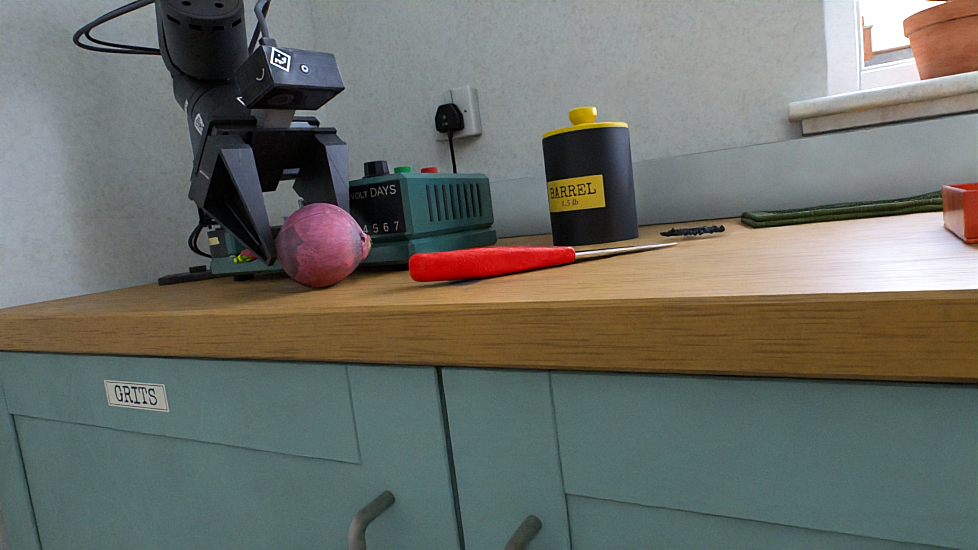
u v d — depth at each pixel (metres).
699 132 0.830
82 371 0.509
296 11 1.092
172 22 0.433
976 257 0.264
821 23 0.743
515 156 0.969
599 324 0.266
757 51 0.781
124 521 0.522
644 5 0.839
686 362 0.250
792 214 0.566
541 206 0.926
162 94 0.848
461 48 0.987
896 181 0.704
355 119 1.115
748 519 0.259
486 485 0.322
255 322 0.376
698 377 0.260
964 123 0.666
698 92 0.823
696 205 0.816
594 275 0.354
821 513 0.244
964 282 0.214
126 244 0.790
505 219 0.959
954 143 0.673
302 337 0.358
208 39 0.443
